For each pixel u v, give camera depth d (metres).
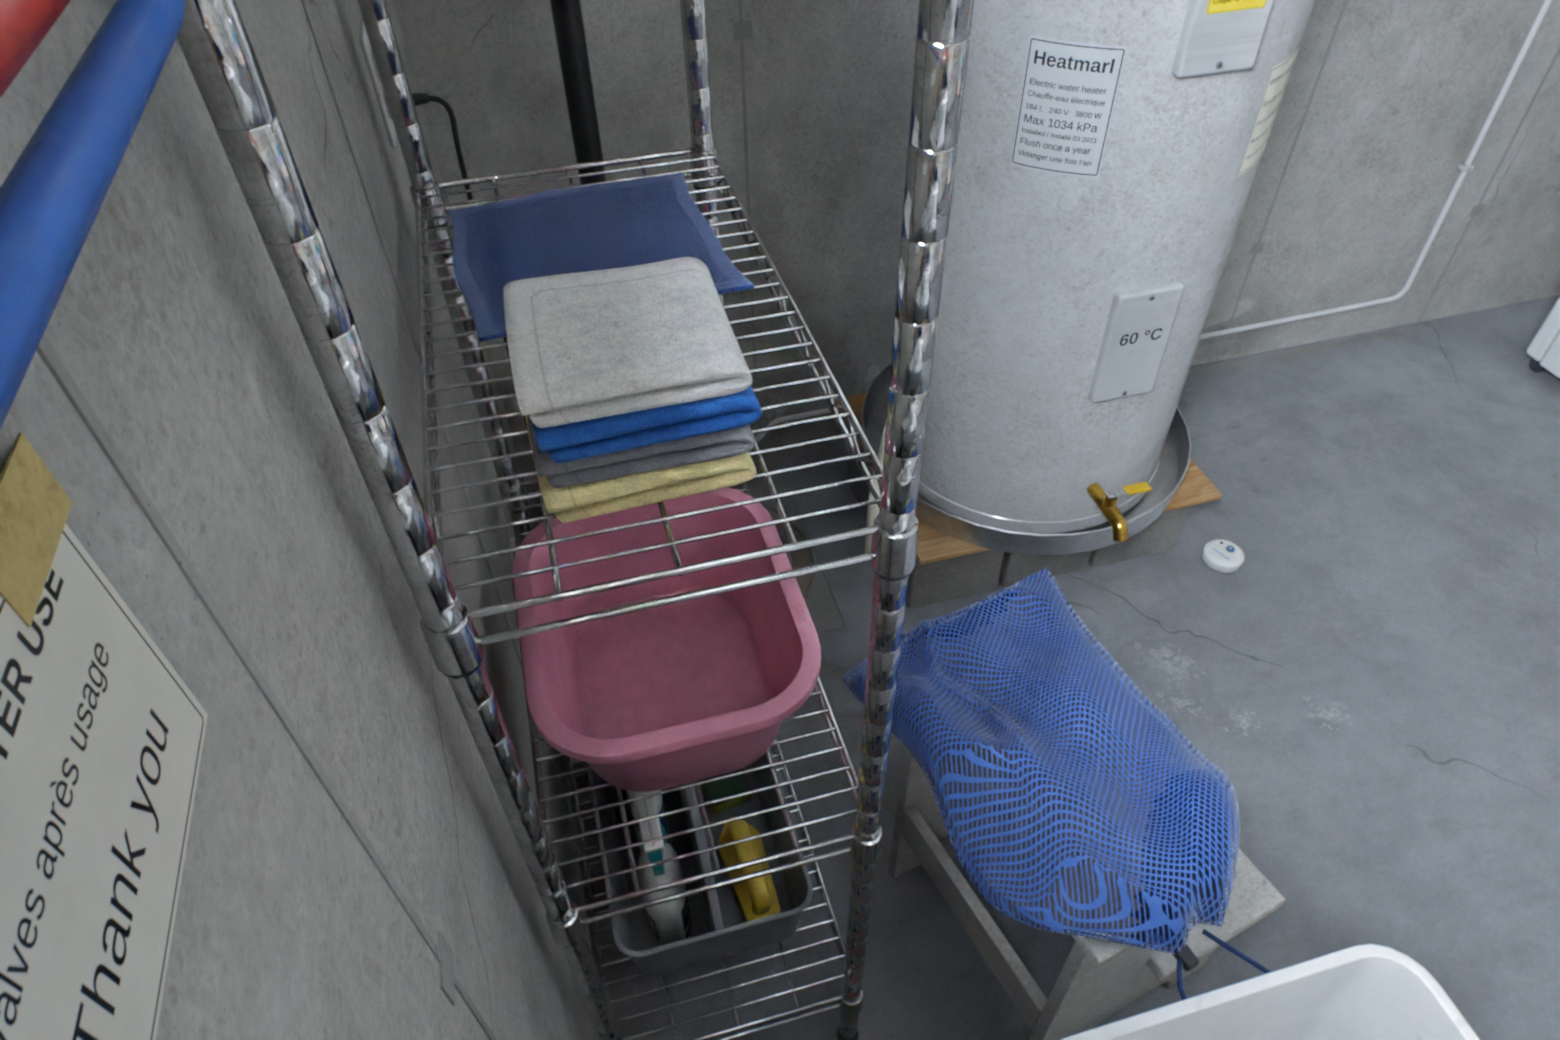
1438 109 2.178
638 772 0.977
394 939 0.485
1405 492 2.182
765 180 1.869
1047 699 1.145
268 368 0.473
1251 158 1.398
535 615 1.017
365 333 0.730
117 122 0.231
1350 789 1.672
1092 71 1.248
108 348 0.310
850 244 2.014
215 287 0.421
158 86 0.402
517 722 1.165
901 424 0.607
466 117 1.649
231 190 0.472
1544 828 1.616
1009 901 1.024
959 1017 1.426
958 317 1.587
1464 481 2.204
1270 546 2.074
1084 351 1.535
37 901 0.214
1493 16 2.051
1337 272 2.439
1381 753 1.720
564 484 0.666
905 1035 1.411
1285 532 2.102
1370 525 2.112
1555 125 2.301
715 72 1.707
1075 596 1.987
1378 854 1.589
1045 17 1.231
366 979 0.431
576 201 1.015
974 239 1.482
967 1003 1.440
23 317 0.172
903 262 0.534
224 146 0.402
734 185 1.859
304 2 0.753
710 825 0.999
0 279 0.173
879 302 2.132
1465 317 2.659
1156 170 1.330
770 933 1.305
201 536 0.352
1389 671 1.843
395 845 0.523
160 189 0.381
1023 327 1.528
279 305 0.515
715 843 1.450
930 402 1.745
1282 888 1.553
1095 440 1.668
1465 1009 1.421
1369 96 2.106
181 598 0.325
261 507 0.422
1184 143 1.309
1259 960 1.475
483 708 0.683
